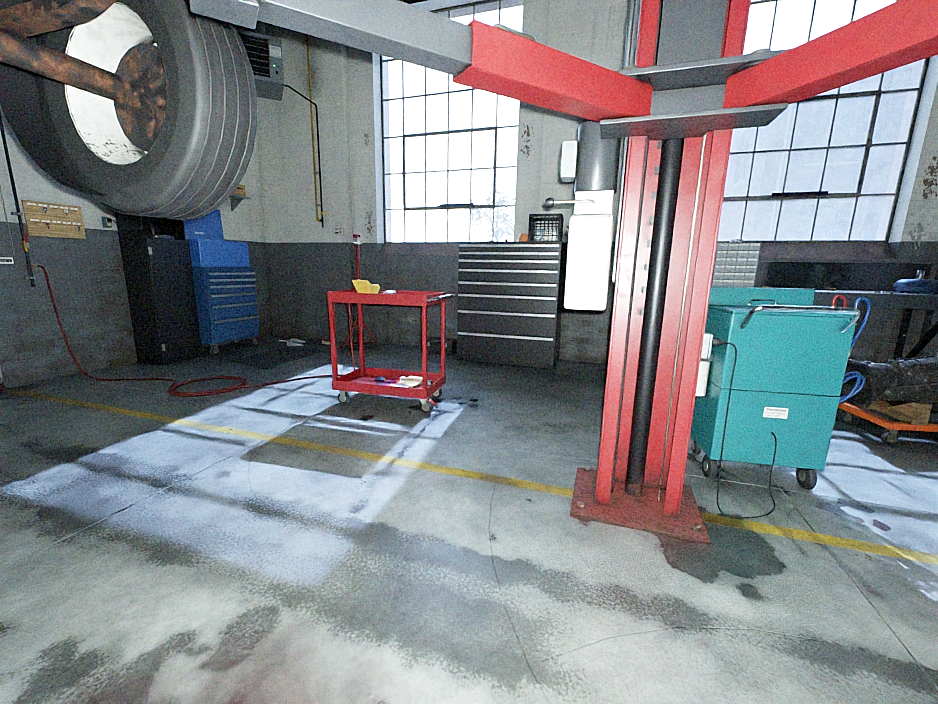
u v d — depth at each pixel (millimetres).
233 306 4888
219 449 2381
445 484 2041
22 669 1083
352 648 1158
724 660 1142
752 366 1944
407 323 5567
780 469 2258
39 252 3599
